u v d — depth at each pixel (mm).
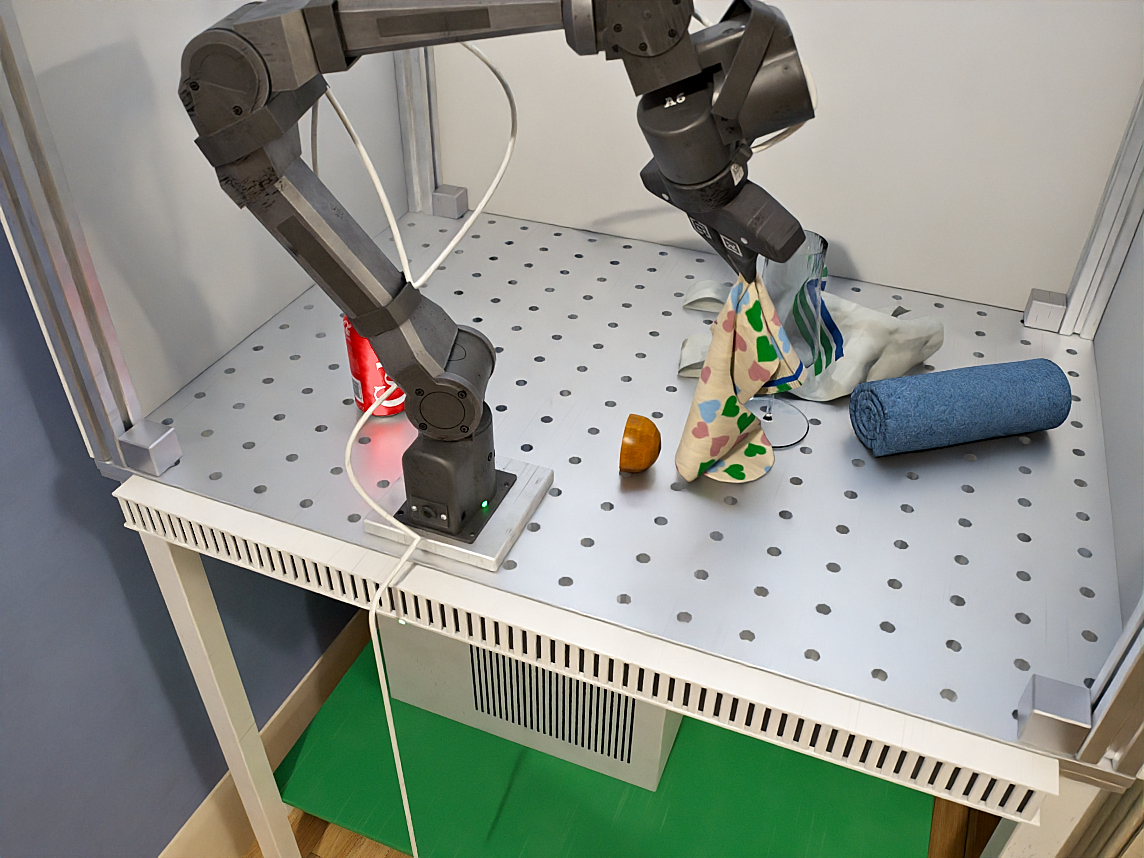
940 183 1098
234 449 919
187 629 1056
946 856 1493
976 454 920
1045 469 902
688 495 869
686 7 554
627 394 999
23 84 695
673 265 1236
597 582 781
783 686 700
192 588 1023
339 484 878
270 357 1053
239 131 611
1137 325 916
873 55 1046
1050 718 634
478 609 760
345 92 1152
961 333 1104
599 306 1148
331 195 695
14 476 925
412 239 1294
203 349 1019
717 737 1409
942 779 663
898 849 1265
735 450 919
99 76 805
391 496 841
